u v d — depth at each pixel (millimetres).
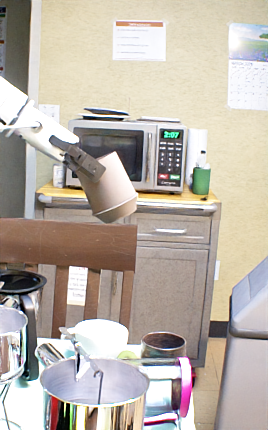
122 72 2997
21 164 4487
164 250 2472
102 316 2559
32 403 995
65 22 2972
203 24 2905
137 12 2927
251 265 3130
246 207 3071
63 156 948
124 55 2977
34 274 1145
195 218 2432
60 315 1382
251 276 1945
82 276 2531
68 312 2570
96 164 964
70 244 1392
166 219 2445
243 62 2922
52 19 2975
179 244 2460
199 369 2814
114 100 3030
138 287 2517
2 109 925
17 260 1396
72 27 2974
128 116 2603
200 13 2895
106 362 725
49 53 3013
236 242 3113
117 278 2516
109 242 1373
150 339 1158
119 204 978
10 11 4263
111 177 976
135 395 704
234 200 3070
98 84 3021
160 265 2488
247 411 1768
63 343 1152
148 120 2589
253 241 3103
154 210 2445
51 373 698
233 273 3148
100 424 609
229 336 1788
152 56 2964
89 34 2973
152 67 2977
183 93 2988
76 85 3033
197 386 2633
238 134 3000
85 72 3015
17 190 4531
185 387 910
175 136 2457
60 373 712
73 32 2979
